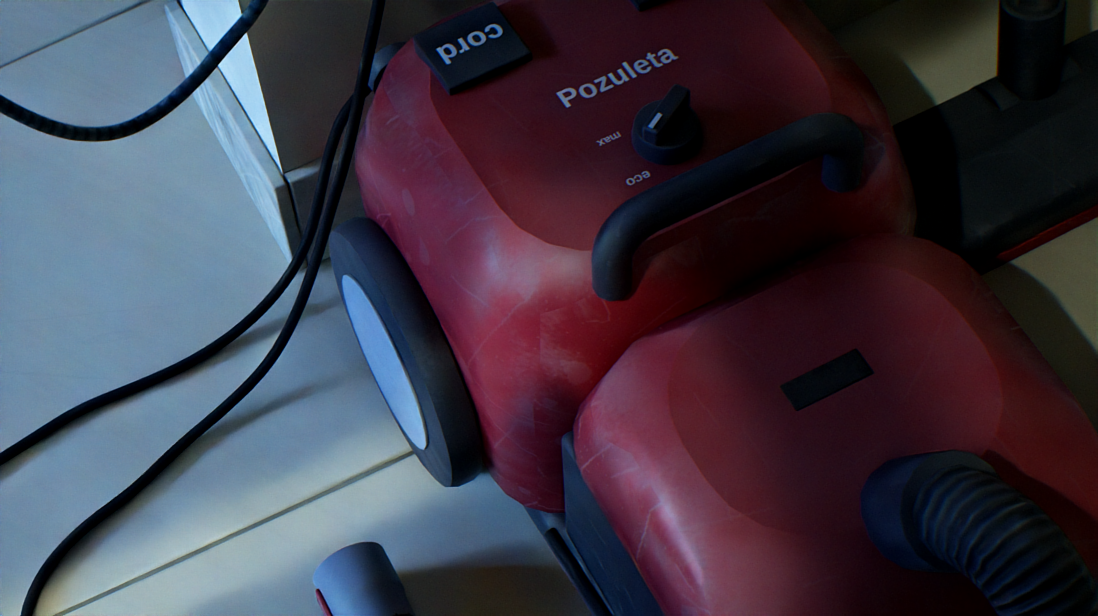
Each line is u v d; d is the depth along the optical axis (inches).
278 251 44.71
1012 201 38.80
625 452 31.32
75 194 47.14
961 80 42.54
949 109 40.32
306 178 41.71
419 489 40.50
